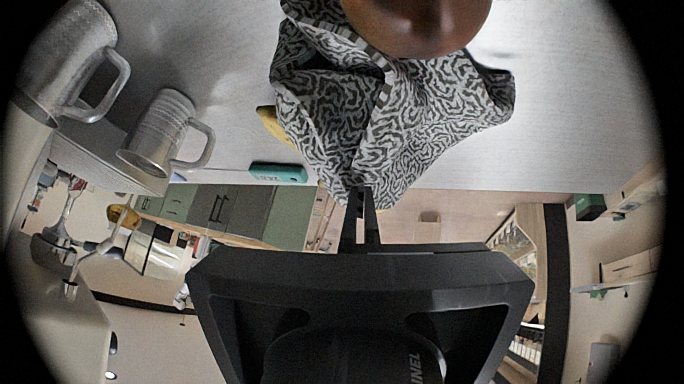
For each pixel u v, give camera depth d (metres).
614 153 0.146
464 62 0.123
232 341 0.071
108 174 0.269
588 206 1.194
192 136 0.323
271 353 0.062
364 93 0.139
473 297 0.050
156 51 0.172
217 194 1.893
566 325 1.364
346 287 0.054
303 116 0.165
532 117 0.160
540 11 0.085
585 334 1.083
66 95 0.113
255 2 0.128
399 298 0.052
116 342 0.228
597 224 1.232
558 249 1.693
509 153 0.212
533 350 1.558
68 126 0.168
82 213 2.002
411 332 0.054
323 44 0.115
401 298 0.052
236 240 1.714
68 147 0.191
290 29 0.130
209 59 0.181
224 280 0.057
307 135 0.170
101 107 0.135
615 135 0.129
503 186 0.273
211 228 1.839
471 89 0.130
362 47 0.098
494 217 2.540
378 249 0.080
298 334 0.059
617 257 0.928
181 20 0.141
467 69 0.124
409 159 0.217
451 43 0.073
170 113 0.216
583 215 1.257
